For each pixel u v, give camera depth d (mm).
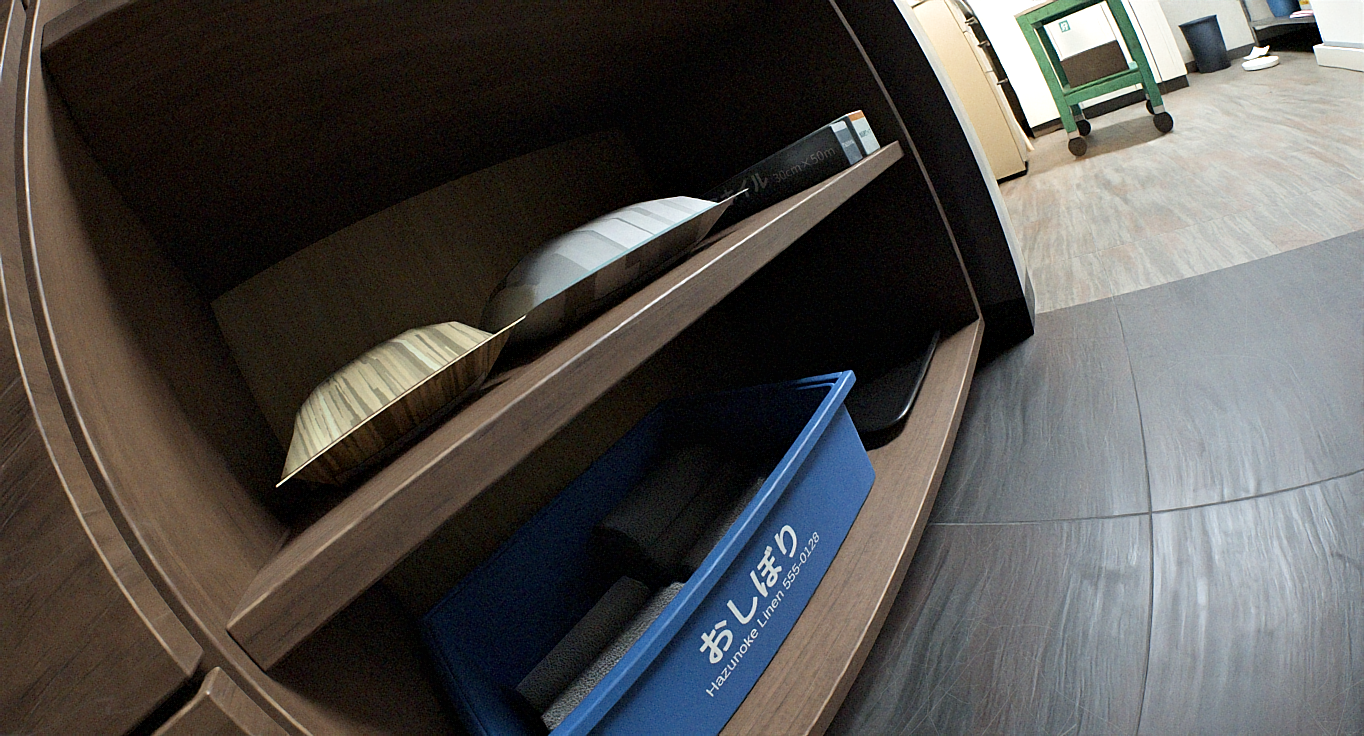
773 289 723
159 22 75
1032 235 861
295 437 168
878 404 497
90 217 79
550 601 401
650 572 424
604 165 697
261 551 142
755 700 244
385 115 295
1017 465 393
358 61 215
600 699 178
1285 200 333
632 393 655
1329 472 118
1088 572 247
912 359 543
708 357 765
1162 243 517
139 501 64
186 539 82
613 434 622
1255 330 270
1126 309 467
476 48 291
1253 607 119
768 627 270
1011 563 304
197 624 61
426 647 273
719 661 239
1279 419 190
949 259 528
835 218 598
